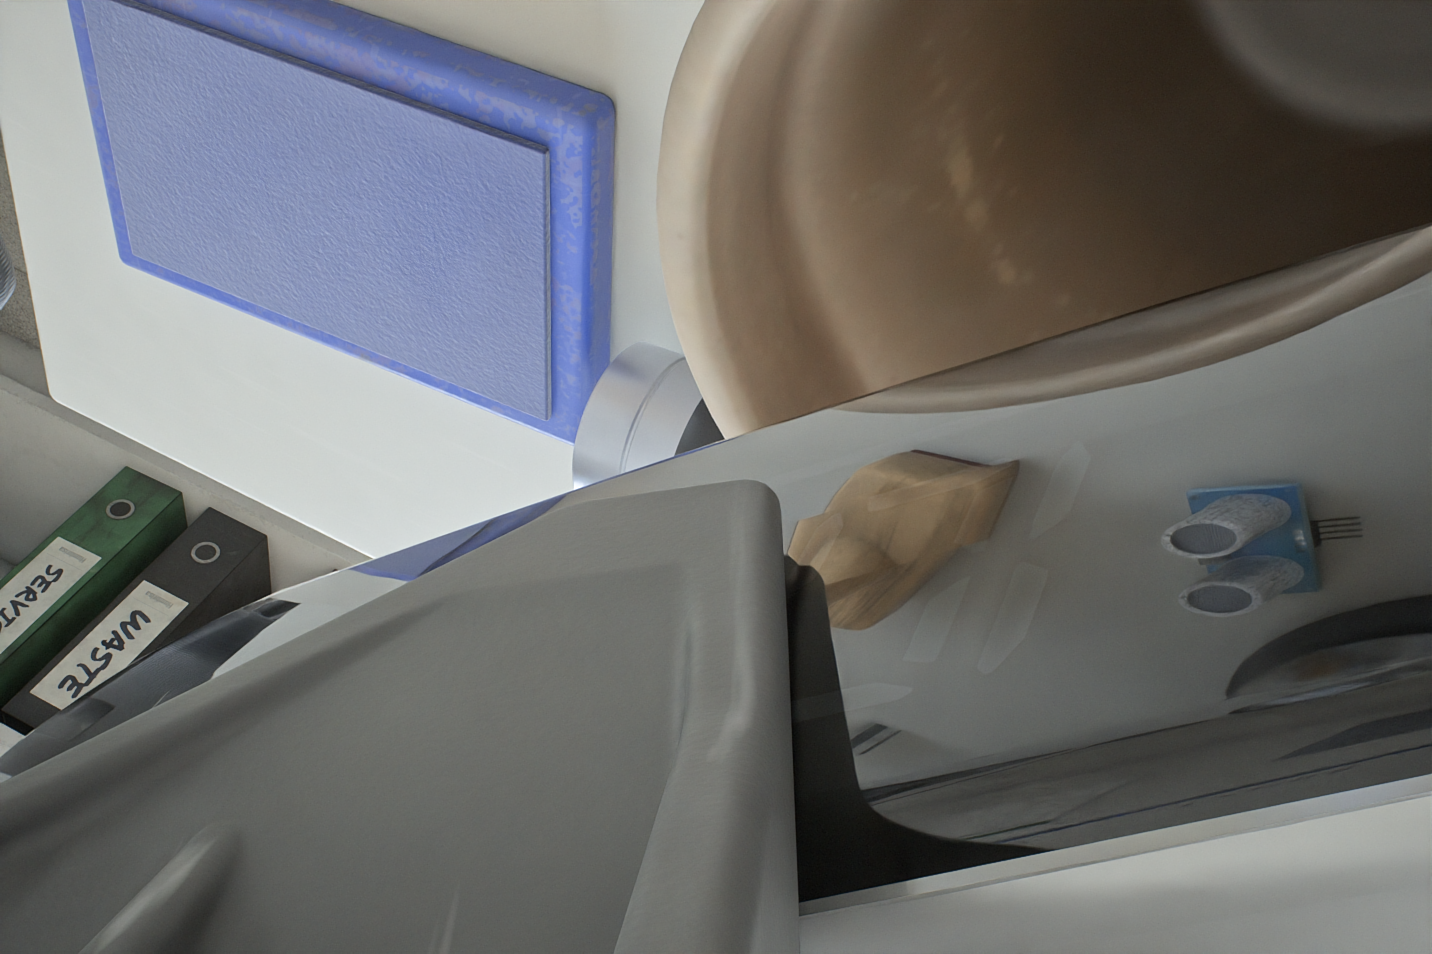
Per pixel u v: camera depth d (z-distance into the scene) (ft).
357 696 0.298
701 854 0.205
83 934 0.256
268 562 6.853
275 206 1.225
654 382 1.111
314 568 6.748
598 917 0.241
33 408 6.971
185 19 1.165
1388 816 0.226
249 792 0.279
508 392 1.231
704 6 0.615
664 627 0.301
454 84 1.097
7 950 0.255
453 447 1.365
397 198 1.167
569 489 1.332
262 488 1.513
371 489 1.444
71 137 1.351
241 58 1.155
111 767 0.283
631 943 0.182
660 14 1.042
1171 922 0.239
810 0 0.648
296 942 0.247
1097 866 0.243
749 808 0.223
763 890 0.208
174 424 1.515
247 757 0.288
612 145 1.104
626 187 1.132
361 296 1.241
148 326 1.449
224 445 1.500
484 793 0.269
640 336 1.205
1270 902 0.232
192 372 1.459
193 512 6.895
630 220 1.147
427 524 1.438
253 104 1.176
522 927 0.242
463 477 1.381
